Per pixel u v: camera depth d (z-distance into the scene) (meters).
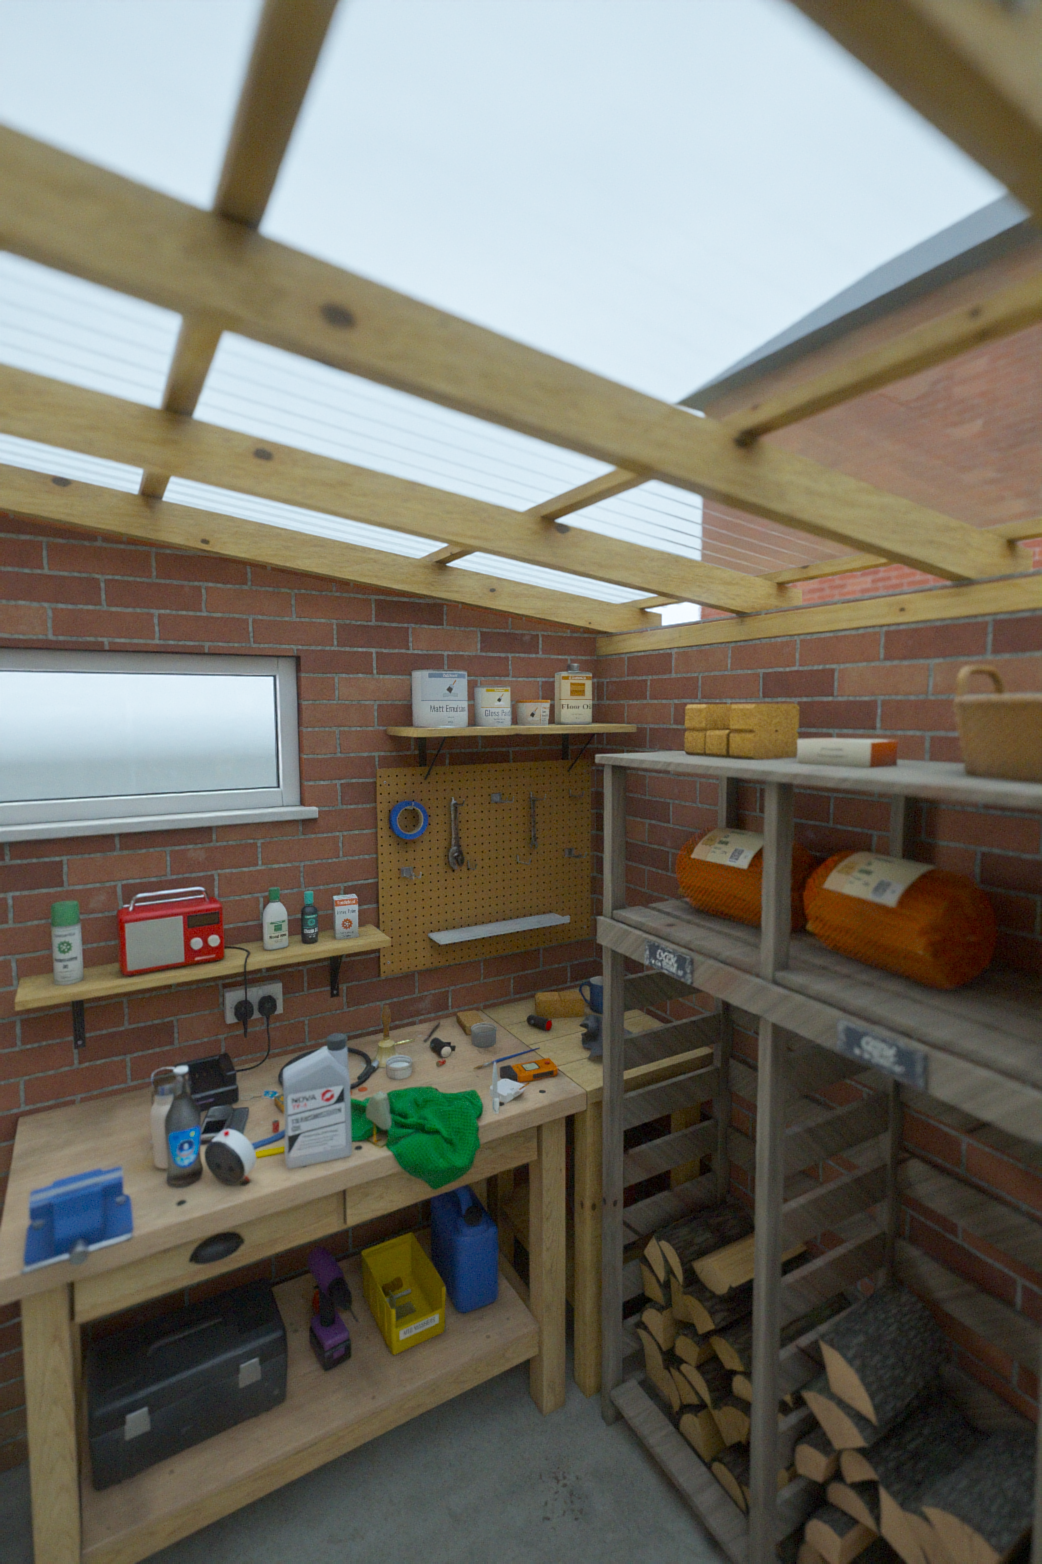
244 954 1.950
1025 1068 1.035
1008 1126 1.034
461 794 2.316
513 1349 1.948
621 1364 1.966
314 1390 1.793
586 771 2.546
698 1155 2.060
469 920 2.364
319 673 2.092
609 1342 1.940
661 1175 2.397
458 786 2.309
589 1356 2.029
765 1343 1.473
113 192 0.717
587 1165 1.976
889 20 0.418
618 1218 1.923
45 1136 1.733
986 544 1.481
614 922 1.802
